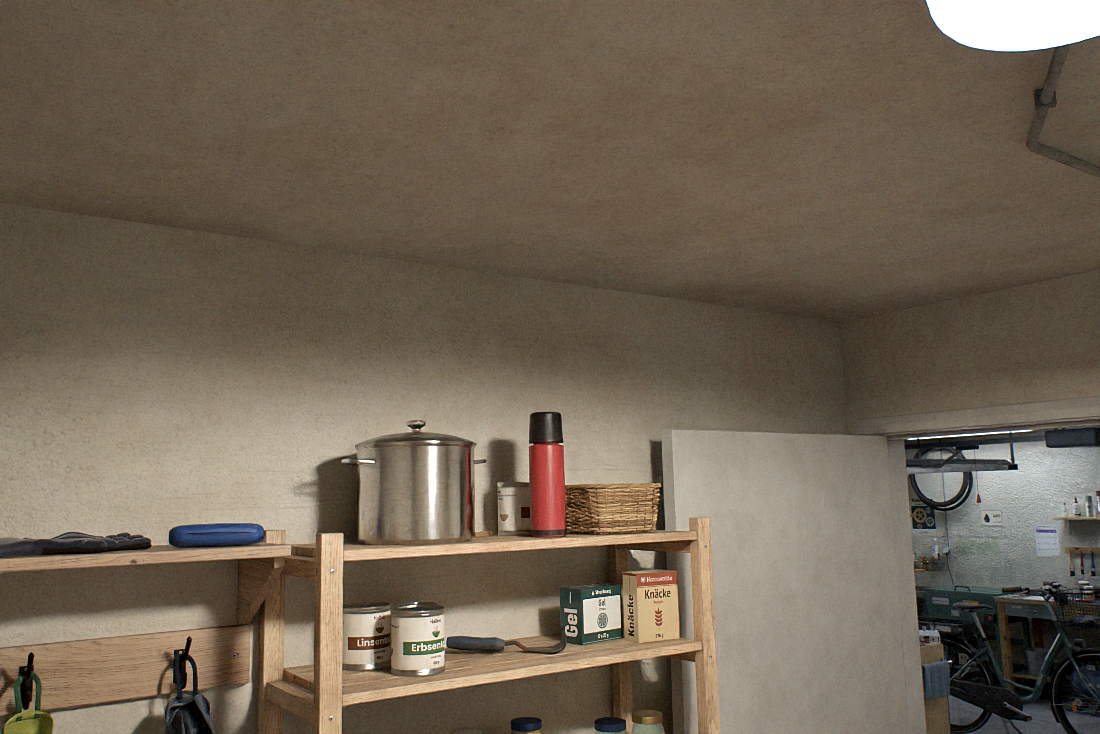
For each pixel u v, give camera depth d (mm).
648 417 2433
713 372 2594
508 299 2223
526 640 2059
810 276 2316
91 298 1689
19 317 1618
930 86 1236
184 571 1721
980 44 971
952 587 8743
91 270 1695
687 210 1754
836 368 2914
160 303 1758
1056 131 1403
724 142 1418
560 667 1776
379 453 1729
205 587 1739
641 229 1873
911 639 2796
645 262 2140
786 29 1075
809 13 1040
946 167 1550
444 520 1718
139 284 1740
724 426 2592
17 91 1191
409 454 1715
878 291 2509
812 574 2510
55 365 1641
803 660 2446
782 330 2788
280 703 1668
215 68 1140
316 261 1951
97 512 1650
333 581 1535
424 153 1436
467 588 2059
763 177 1579
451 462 1744
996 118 1348
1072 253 2144
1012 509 8654
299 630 1831
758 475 2437
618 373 2393
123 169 1476
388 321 2031
